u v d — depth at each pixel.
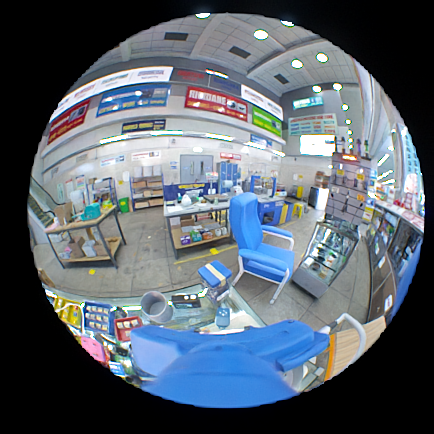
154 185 3.665
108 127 1.999
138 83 1.622
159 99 2.661
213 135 4.032
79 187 1.923
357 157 0.437
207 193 2.299
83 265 0.711
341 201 0.701
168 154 3.952
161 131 2.980
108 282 0.775
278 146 6.904
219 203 1.845
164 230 2.415
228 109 4.323
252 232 1.122
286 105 5.356
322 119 3.648
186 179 4.715
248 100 4.484
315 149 4.891
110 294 0.635
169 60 1.526
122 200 3.119
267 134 5.681
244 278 1.329
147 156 3.517
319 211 4.281
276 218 2.619
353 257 1.238
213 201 1.800
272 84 4.279
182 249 1.849
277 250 1.173
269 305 0.908
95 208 0.820
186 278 1.269
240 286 1.204
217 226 2.331
